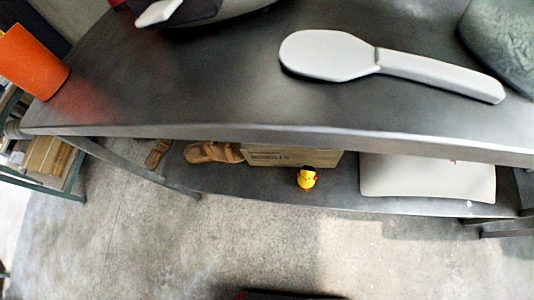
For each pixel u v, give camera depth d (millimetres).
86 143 383
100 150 425
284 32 169
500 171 474
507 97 102
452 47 131
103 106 181
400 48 139
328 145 138
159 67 185
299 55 139
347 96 127
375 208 536
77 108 196
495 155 97
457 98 111
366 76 132
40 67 201
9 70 165
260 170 654
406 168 471
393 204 529
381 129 113
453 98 111
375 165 537
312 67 132
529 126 89
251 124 132
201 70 166
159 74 179
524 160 91
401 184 487
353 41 138
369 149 132
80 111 191
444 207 487
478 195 431
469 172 403
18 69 174
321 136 127
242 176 656
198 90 156
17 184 682
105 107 179
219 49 175
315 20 171
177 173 708
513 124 93
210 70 164
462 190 435
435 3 164
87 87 212
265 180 637
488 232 600
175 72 174
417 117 111
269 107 134
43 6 411
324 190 589
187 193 870
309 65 133
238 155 674
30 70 189
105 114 173
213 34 191
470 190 426
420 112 112
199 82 160
